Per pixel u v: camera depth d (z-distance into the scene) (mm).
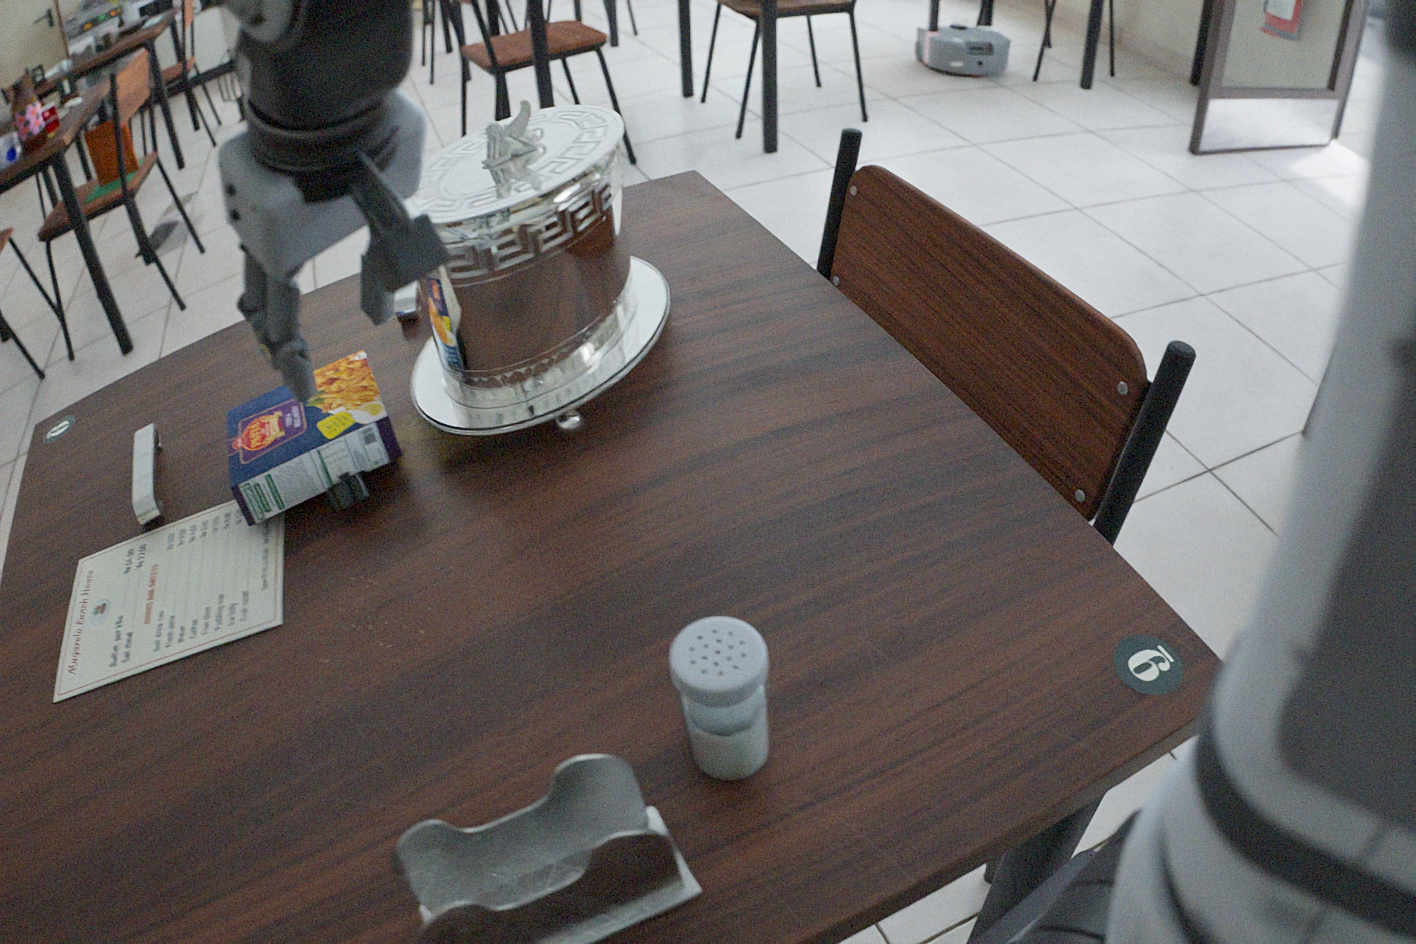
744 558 587
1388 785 140
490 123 551
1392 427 109
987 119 3018
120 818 440
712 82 3256
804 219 2428
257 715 497
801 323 760
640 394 695
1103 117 3128
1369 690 133
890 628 553
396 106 316
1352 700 136
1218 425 1885
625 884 406
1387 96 90
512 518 608
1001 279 723
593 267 623
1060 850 693
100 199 1915
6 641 521
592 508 614
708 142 2815
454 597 562
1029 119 3046
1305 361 2078
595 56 3587
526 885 435
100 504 621
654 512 612
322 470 597
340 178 298
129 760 467
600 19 4086
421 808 465
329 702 506
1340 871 157
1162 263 2349
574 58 3586
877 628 552
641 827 460
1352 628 130
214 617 543
